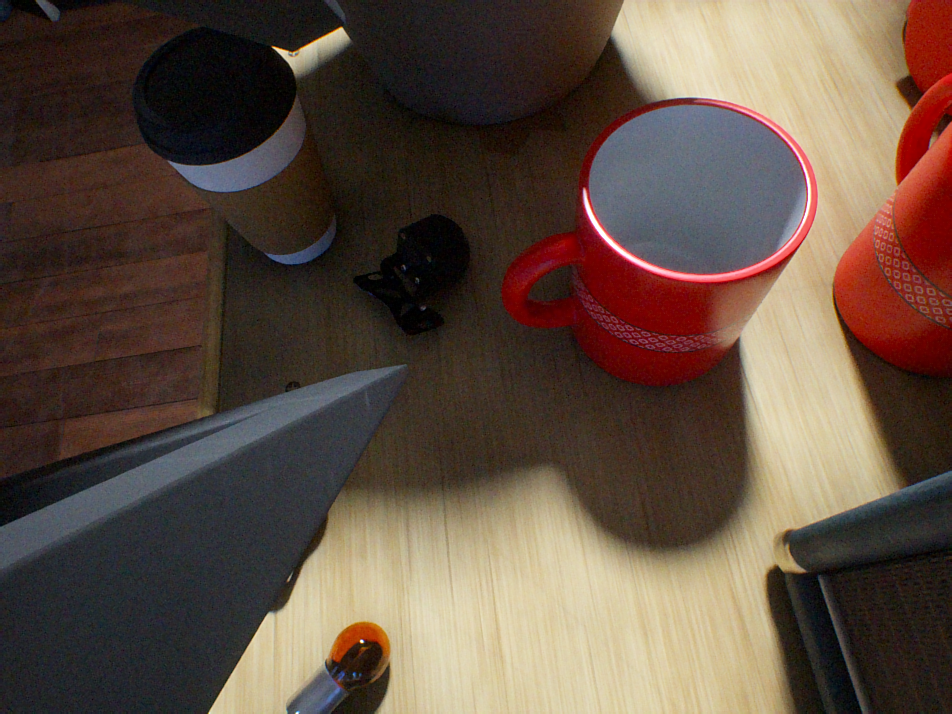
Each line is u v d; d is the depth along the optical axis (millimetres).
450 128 356
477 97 321
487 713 235
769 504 255
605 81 358
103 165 1619
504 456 275
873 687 196
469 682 240
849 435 263
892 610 179
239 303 323
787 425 267
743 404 273
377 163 351
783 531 228
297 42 85
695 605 243
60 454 1296
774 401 272
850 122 328
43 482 56
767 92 342
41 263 1508
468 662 243
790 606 239
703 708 229
